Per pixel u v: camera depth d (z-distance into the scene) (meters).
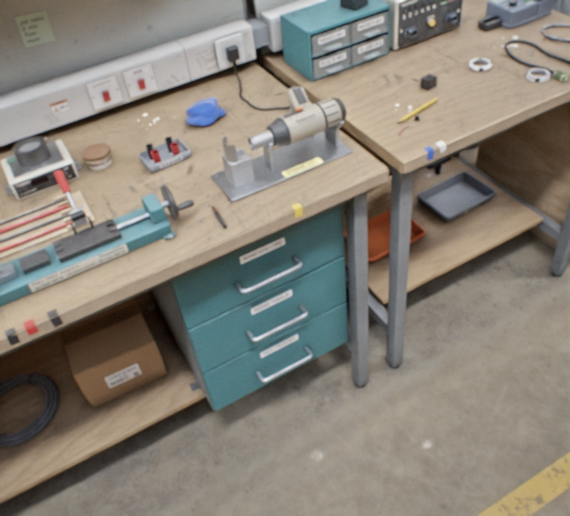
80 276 1.214
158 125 1.607
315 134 1.494
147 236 1.249
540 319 2.147
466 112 1.513
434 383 1.999
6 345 1.127
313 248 1.522
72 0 1.491
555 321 2.134
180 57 1.648
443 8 1.770
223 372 1.635
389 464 1.812
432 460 1.808
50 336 2.015
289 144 1.365
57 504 1.819
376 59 1.760
